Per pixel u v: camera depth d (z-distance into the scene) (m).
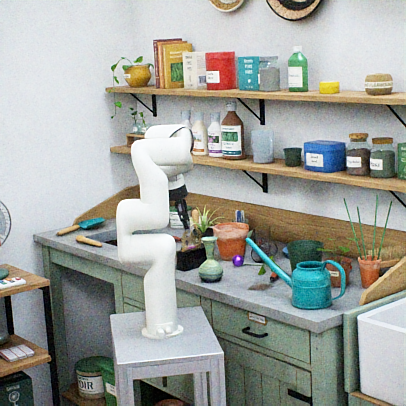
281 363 2.719
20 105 3.731
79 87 3.907
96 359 3.951
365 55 3.003
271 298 2.759
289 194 3.413
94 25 3.918
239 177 3.630
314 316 2.570
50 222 3.896
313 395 2.629
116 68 4.021
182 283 3.010
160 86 3.681
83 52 3.898
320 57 3.166
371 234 3.085
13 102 3.708
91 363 3.906
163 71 3.650
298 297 2.643
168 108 3.933
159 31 3.890
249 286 2.898
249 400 2.888
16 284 3.387
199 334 2.612
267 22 3.348
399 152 2.831
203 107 3.738
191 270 3.125
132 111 4.108
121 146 4.021
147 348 2.520
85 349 4.101
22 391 3.606
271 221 3.484
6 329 3.819
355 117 3.085
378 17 2.932
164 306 2.584
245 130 3.552
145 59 4.008
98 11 3.923
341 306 2.647
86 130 3.958
